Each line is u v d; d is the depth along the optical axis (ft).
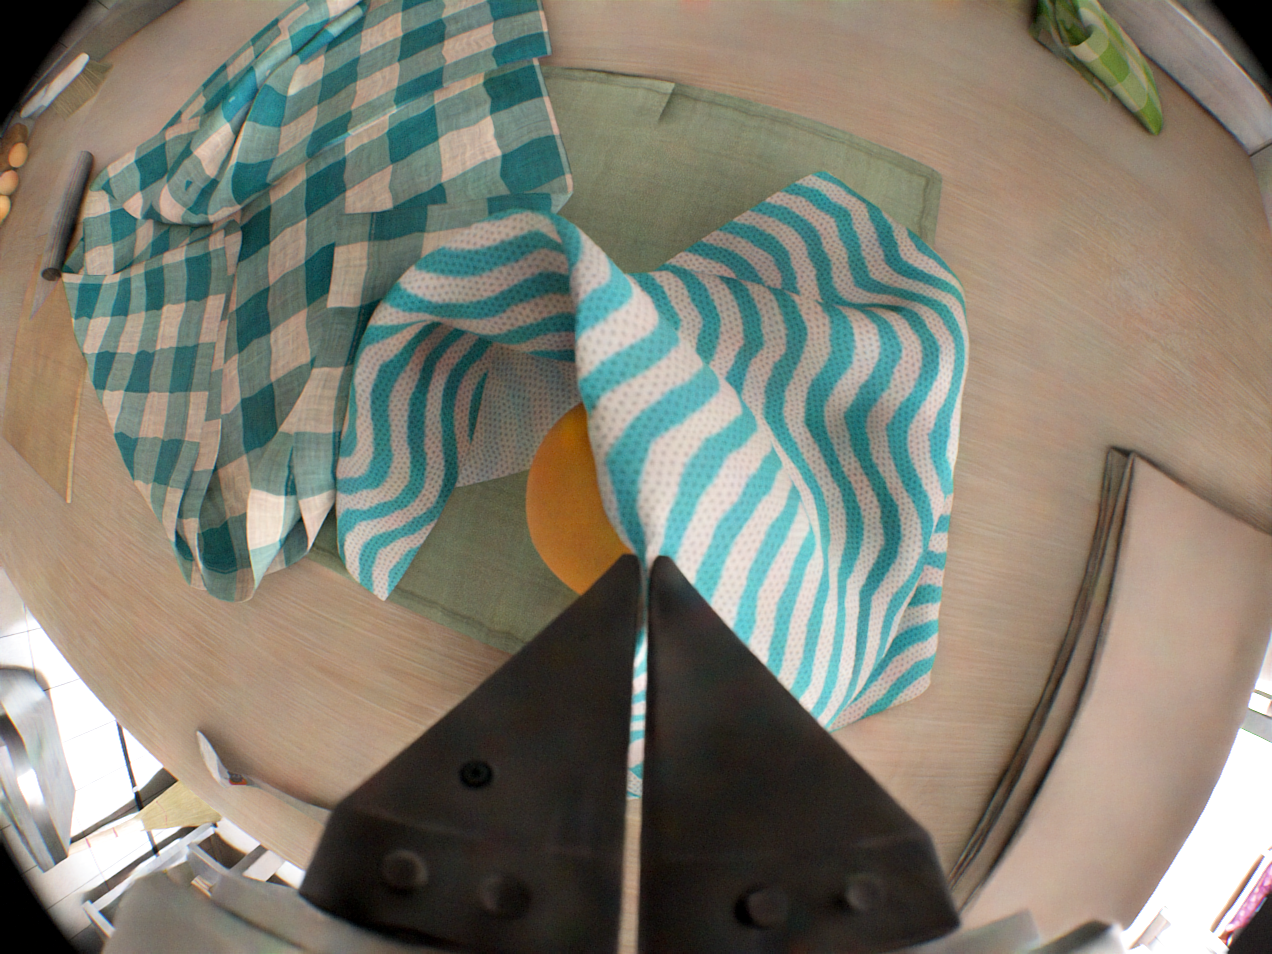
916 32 0.524
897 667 0.523
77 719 2.139
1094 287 0.520
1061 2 0.432
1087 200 0.515
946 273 0.464
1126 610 0.481
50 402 0.636
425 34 0.548
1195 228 0.492
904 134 0.534
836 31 0.534
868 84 0.535
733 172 0.546
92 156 0.621
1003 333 0.534
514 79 0.551
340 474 0.496
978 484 0.541
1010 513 0.538
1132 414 0.520
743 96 0.547
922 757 0.550
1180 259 0.500
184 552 0.585
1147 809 0.489
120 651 0.638
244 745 0.613
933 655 0.516
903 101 0.532
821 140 0.538
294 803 0.589
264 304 0.584
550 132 0.551
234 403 0.589
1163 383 0.513
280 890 0.902
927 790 0.550
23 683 1.481
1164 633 0.489
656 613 0.262
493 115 0.554
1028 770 0.507
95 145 0.644
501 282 0.378
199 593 0.611
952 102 0.526
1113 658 0.482
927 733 0.549
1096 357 0.524
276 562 0.582
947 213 0.534
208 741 0.580
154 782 3.049
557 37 0.559
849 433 0.509
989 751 0.544
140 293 0.587
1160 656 0.490
